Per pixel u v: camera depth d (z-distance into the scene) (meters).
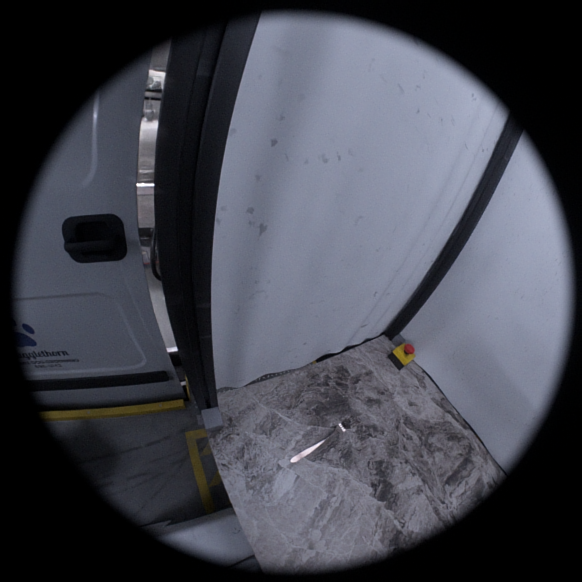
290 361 0.447
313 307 0.335
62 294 0.360
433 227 0.367
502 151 0.265
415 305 0.594
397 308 0.589
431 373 0.576
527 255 0.291
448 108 0.162
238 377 0.367
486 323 0.412
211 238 0.121
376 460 0.320
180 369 1.237
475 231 0.413
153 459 0.603
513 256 0.324
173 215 0.098
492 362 0.382
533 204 0.251
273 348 0.376
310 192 0.183
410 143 0.182
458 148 0.225
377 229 0.266
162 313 1.354
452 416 0.444
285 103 0.112
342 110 0.132
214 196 0.103
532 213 0.258
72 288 0.373
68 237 0.296
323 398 0.434
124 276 0.457
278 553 0.149
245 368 0.351
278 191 0.163
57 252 0.296
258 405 0.379
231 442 0.298
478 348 0.431
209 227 0.115
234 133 0.116
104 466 0.461
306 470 0.286
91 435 0.531
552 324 0.236
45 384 0.456
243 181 0.149
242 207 0.166
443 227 0.403
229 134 0.114
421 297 0.572
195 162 0.091
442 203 0.326
